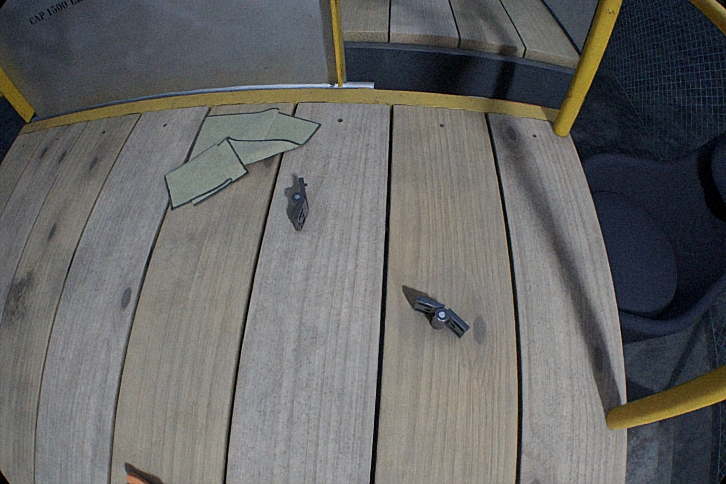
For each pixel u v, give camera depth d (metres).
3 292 0.559
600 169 1.215
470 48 0.977
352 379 0.513
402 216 0.646
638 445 0.601
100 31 0.606
